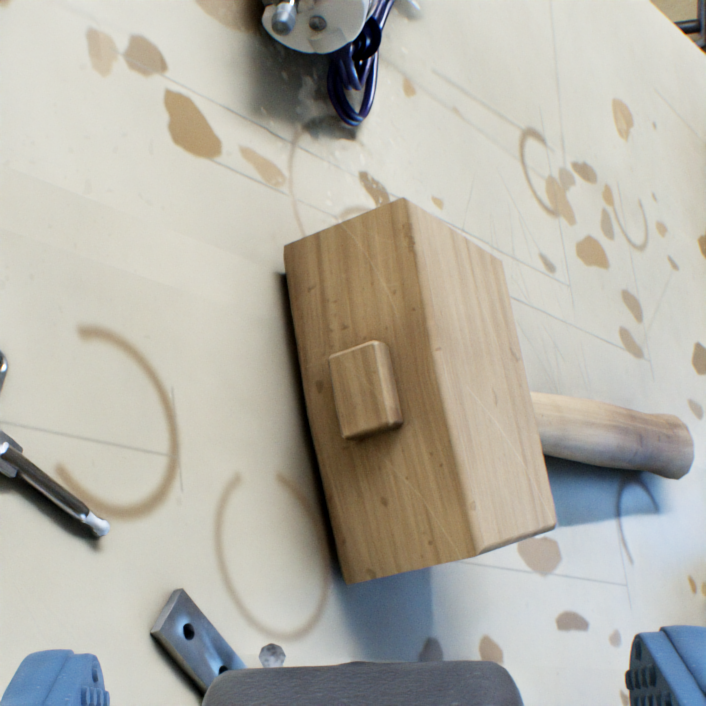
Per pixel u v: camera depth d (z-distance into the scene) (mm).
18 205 407
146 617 409
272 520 469
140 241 448
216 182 490
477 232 648
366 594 503
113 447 415
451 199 634
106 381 420
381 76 608
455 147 651
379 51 613
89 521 393
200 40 503
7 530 374
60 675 178
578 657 626
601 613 656
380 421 461
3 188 404
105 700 190
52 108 430
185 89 488
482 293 501
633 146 850
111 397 420
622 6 897
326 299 488
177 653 410
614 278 772
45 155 422
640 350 777
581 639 633
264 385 484
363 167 576
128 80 464
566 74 788
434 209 619
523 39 749
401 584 524
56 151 426
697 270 891
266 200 513
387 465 470
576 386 696
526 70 742
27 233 408
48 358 402
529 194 706
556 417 587
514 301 662
